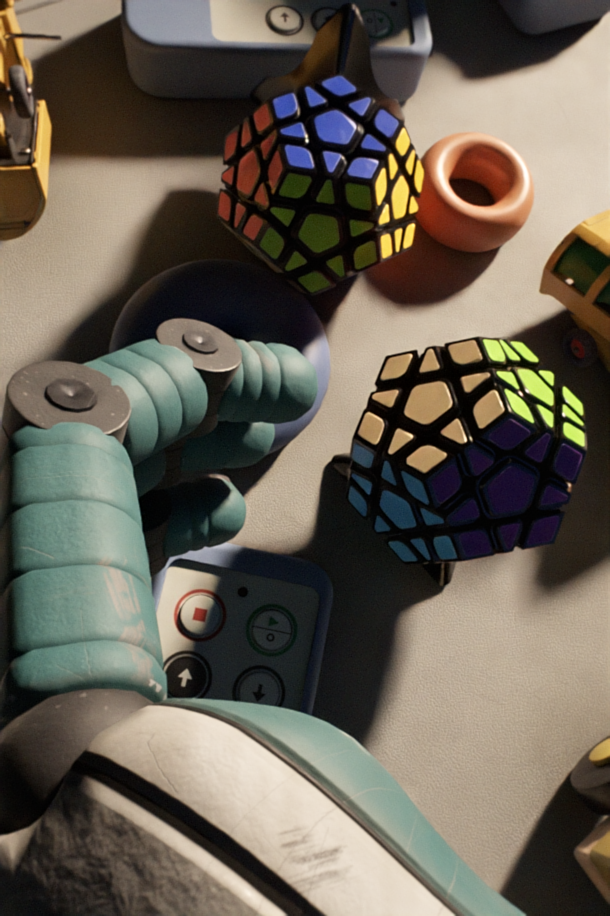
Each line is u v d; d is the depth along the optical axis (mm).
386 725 261
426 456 204
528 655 275
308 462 286
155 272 301
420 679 267
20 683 62
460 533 209
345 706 261
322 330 284
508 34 365
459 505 206
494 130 346
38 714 60
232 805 51
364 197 247
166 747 54
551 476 212
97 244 302
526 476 207
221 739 55
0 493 81
